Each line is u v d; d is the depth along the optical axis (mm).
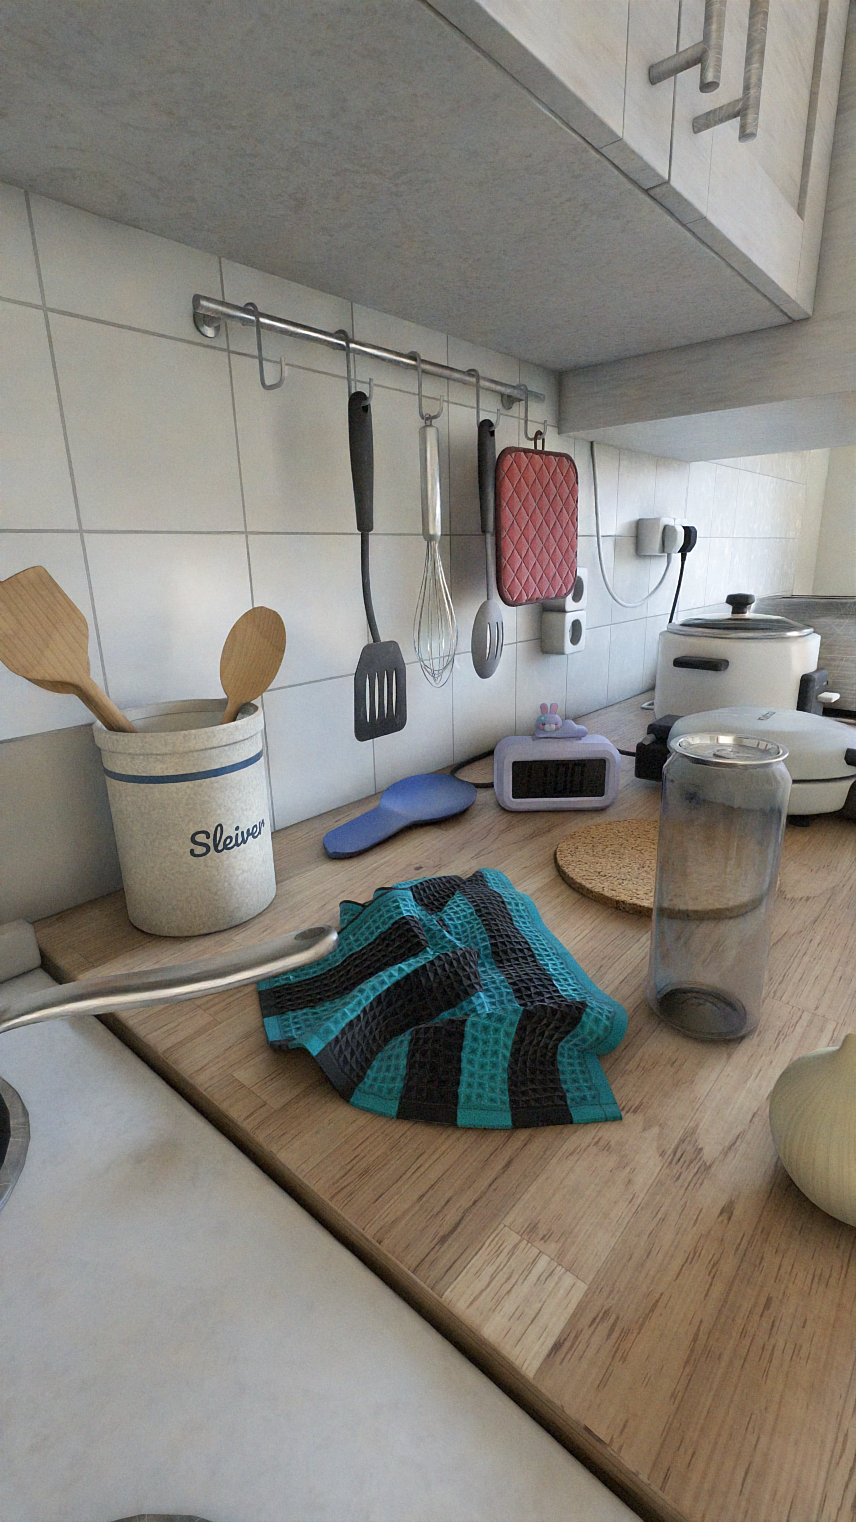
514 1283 269
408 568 804
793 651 936
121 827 508
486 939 484
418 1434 230
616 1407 229
